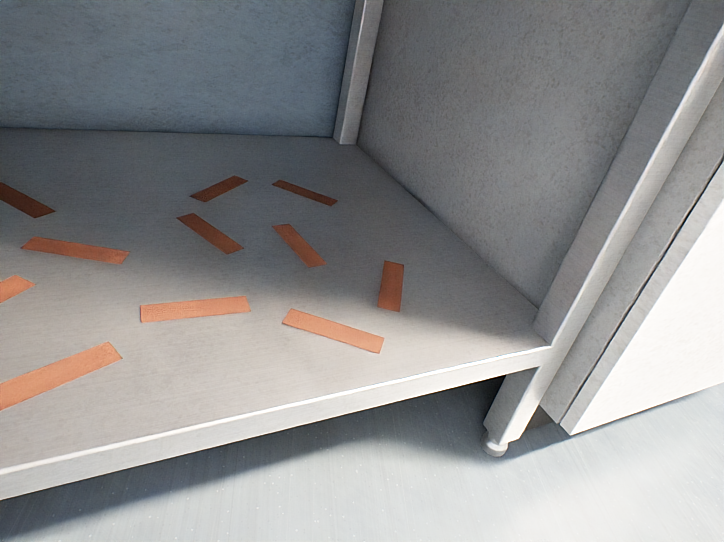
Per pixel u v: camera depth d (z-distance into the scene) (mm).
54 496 503
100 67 765
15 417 348
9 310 431
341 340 478
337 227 669
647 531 598
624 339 518
